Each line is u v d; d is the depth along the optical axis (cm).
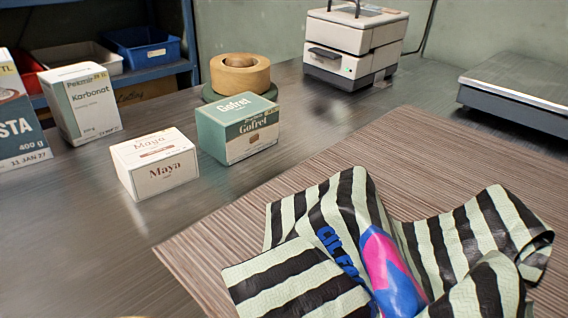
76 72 46.9
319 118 60.7
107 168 45.7
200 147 50.7
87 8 167.5
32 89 131.7
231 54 63.0
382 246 26.5
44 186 42.0
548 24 72.8
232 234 37.0
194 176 44.4
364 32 63.5
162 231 37.0
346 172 35.4
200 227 37.6
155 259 33.9
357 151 52.0
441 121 61.8
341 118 61.1
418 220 40.2
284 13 124.2
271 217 36.7
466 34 84.8
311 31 71.2
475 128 60.6
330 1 68.1
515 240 30.9
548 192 46.0
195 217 39.0
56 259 33.3
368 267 26.9
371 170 48.1
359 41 64.2
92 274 32.1
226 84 60.8
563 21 70.9
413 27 93.4
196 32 169.4
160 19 189.6
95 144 50.3
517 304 19.7
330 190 32.9
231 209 40.2
